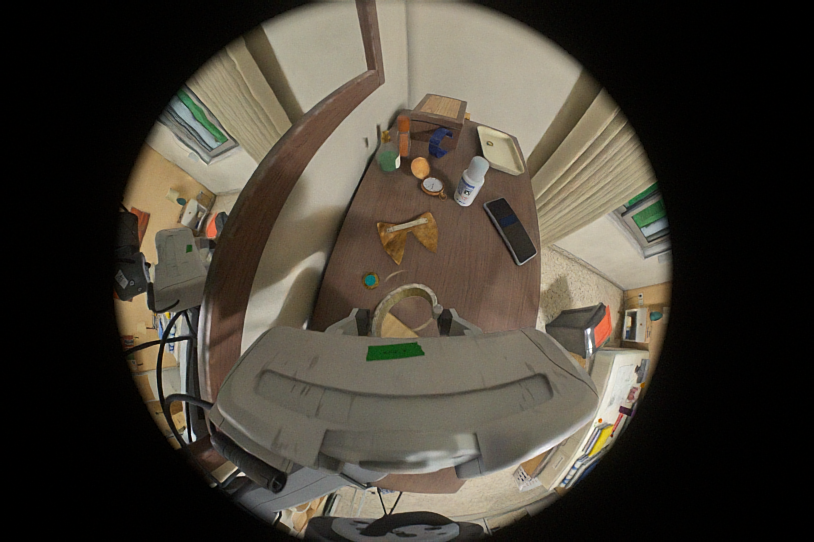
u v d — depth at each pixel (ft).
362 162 1.070
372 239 0.966
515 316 0.802
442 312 0.414
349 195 1.061
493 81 0.856
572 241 2.808
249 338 0.466
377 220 0.992
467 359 0.220
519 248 0.855
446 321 0.389
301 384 0.183
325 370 0.207
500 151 1.067
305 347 0.250
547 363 0.166
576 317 2.366
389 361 0.231
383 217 0.993
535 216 0.930
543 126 1.057
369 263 0.935
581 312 2.348
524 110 1.018
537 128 1.144
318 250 0.888
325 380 0.190
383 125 1.155
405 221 0.977
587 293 3.133
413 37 0.572
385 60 0.612
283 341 0.257
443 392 0.171
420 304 0.866
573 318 2.441
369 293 0.898
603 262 2.549
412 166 0.961
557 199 1.713
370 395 0.178
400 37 0.514
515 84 0.748
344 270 0.937
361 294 0.900
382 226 0.954
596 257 2.625
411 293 0.501
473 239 0.923
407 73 1.080
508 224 0.893
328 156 0.682
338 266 0.945
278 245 0.569
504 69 0.632
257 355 0.209
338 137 0.684
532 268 0.852
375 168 1.097
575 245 2.858
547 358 0.175
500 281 0.856
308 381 0.184
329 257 1.039
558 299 3.267
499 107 1.172
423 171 0.995
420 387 0.183
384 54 0.551
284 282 0.655
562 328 2.460
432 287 0.881
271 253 0.540
